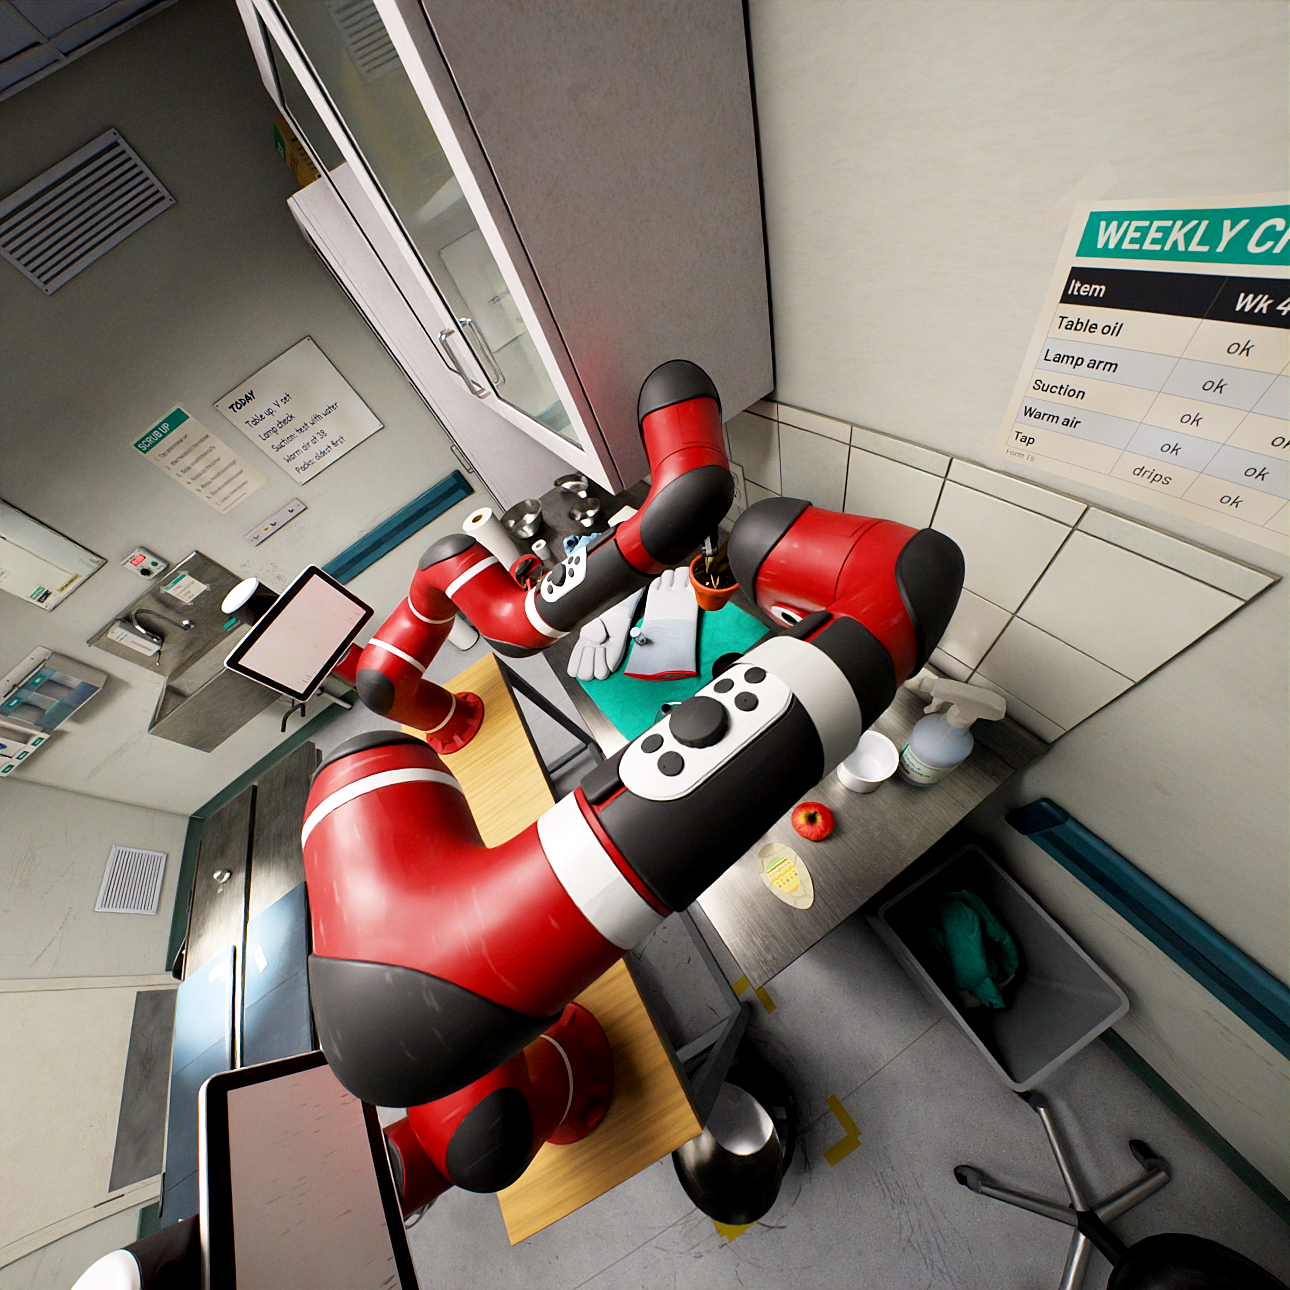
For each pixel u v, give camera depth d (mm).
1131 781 507
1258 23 163
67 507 1520
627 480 581
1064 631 463
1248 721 350
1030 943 895
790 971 1324
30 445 1352
